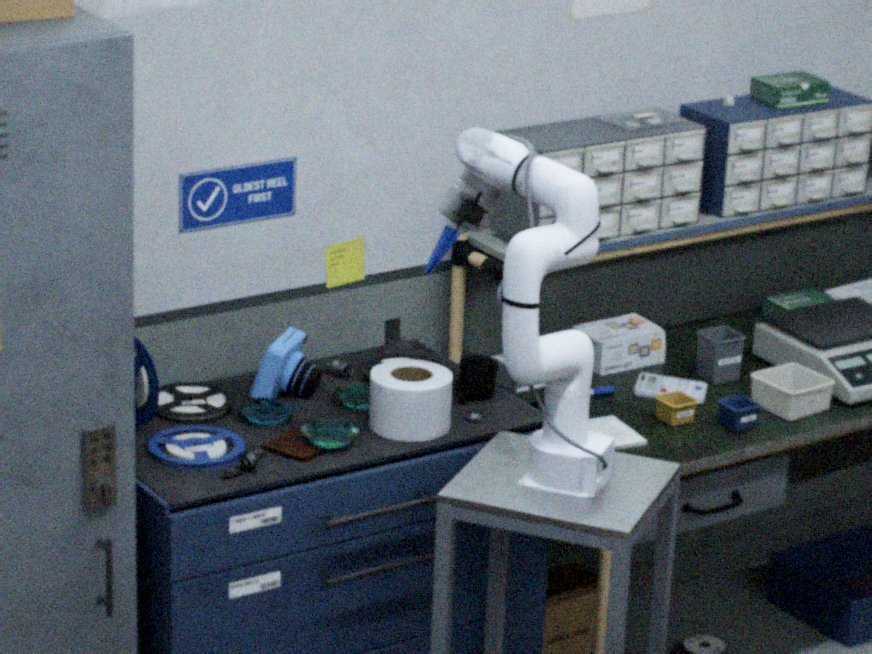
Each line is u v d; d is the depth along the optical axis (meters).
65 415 4.087
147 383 4.507
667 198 5.085
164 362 4.752
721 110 5.213
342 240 4.900
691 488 4.800
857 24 5.519
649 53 5.197
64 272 3.999
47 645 4.213
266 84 4.682
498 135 4.278
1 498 4.067
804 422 4.956
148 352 4.487
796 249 5.634
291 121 4.741
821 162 5.309
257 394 4.679
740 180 5.188
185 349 4.770
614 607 4.240
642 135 5.001
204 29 4.566
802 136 5.255
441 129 4.951
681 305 5.483
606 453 4.340
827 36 5.477
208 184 4.677
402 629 4.625
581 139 4.954
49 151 3.912
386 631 4.604
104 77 3.926
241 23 4.607
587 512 4.253
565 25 5.045
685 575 5.770
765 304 5.508
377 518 4.504
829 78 5.522
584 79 5.119
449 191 4.370
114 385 4.124
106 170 3.983
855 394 5.023
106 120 3.953
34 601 4.169
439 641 4.397
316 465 4.431
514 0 4.951
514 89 5.023
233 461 4.429
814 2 5.421
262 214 4.769
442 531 4.321
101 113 3.944
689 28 5.238
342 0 4.718
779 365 5.206
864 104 5.367
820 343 5.095
